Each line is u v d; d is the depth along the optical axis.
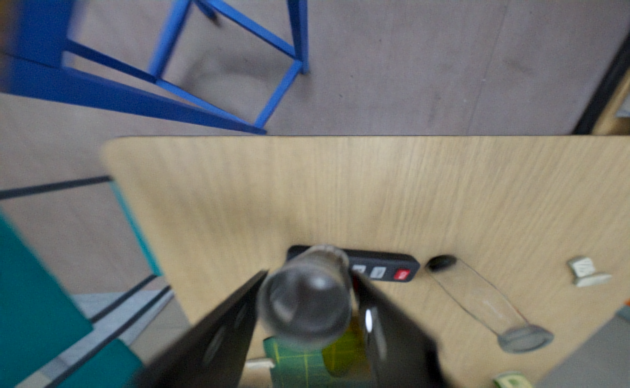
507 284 0.285
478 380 0.437
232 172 0.179
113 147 0.162
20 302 0.318
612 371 0.737
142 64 0.699
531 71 0.799
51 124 0.764
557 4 0.705
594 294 0.313
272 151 0.173
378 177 0.192
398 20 0.693
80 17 0.633
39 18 0.116
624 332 0.887
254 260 0.229
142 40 0.669
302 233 0.216
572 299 0.315
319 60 0.731
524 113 0.875
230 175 0.180
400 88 0.793
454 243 0.240
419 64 0.759
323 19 0.678
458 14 0.698
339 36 0.702
